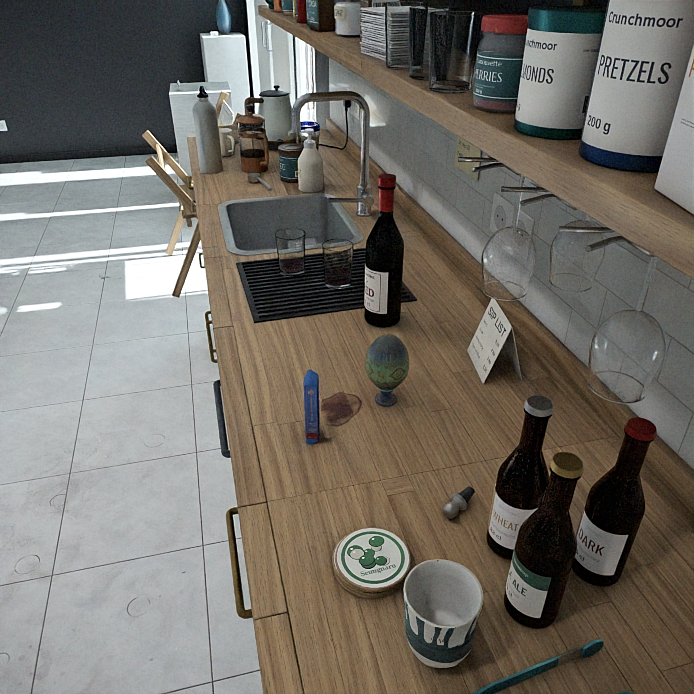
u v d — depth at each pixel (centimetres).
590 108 55.1
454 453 93.5
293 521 82.2
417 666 65.5
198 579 181.8
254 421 99.8
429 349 118.2
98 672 158.1
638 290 90.0
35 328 303.6
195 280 348.9
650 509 84.1
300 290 136.9
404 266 149.7
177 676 157.3
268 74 445.1
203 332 300.8
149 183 496.8
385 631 68.8
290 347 118.7
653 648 67.2
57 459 224.9
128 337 296.7
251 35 514.7
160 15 514.7
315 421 93.0
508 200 123.8
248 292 137.1
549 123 62.4
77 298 330.3
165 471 219.8
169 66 536.3
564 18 57.3
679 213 45.1
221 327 125.2
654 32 48.1
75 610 173.1
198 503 207.0
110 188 486.1
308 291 137.6
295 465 91.2
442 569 65.4
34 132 536.8
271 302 132.4
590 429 98.3
